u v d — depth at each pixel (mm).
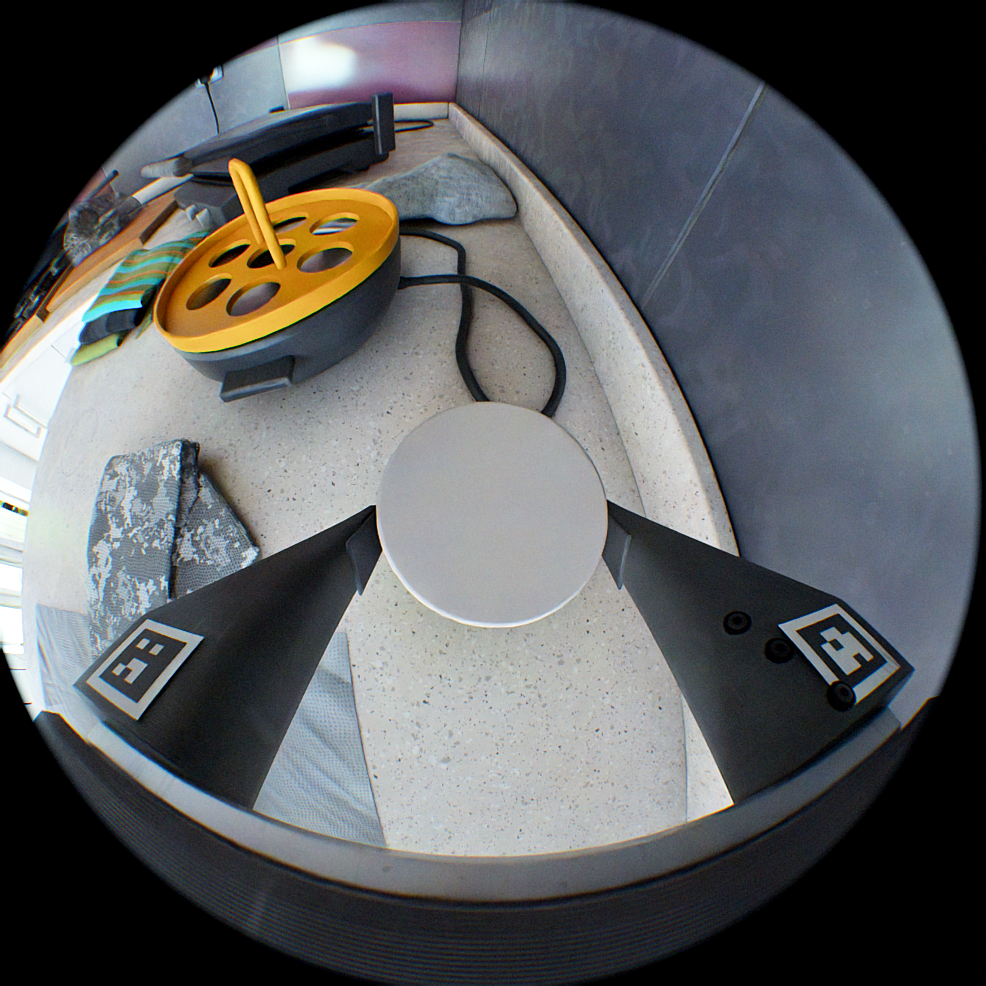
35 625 94
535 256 249
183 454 143
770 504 106
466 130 364
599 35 63
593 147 144
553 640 152
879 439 53
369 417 182
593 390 203
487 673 145
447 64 330
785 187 51
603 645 153
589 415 196
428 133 409
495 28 145
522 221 263
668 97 68
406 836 110
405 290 219
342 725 128
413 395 189
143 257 195
